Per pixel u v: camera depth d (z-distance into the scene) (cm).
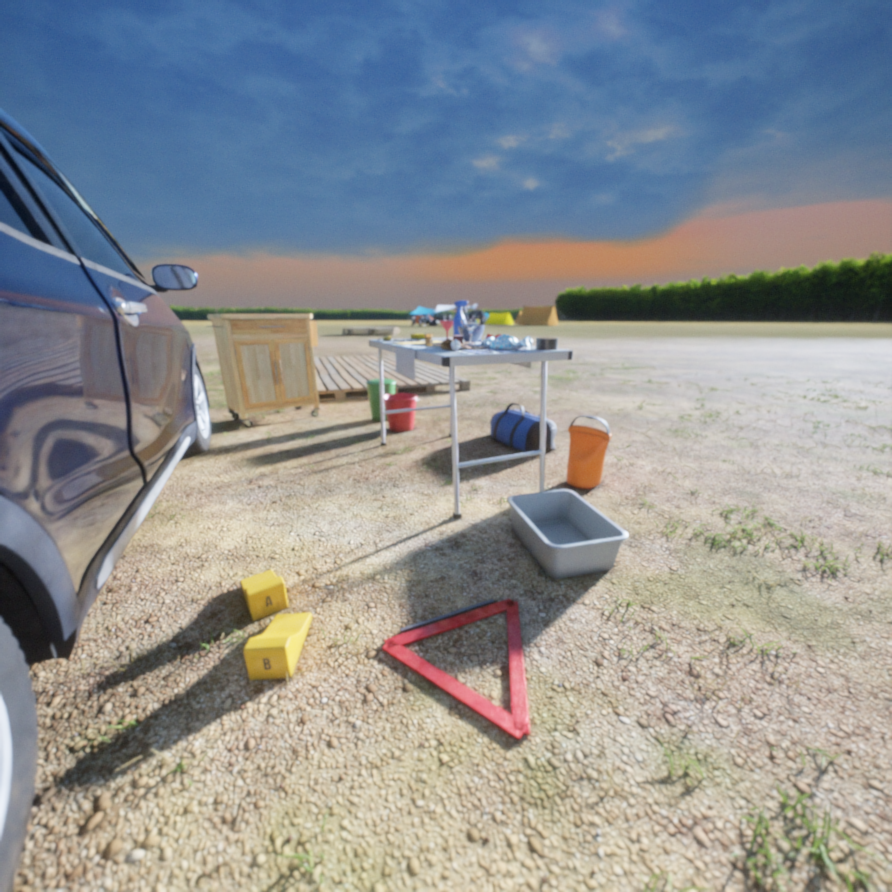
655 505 187.4
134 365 137.1
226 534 165.6
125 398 128.8
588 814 72.2
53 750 83.1
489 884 63.3
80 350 99.8
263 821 71.3
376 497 199.1
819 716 89.6
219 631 114.5
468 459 251.5
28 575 69.7
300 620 114.1
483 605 123.9
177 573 140.5
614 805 73.5
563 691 95.8
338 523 174.1
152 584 134.8
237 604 125.2
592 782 77.1
